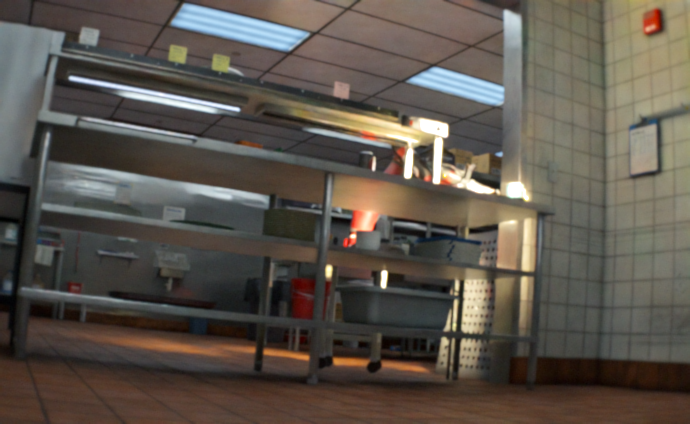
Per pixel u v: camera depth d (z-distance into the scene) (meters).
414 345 11.318
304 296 3.002
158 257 9.685
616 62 4.258
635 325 3.852
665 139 3.832
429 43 6.263
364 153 4.408
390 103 8.051
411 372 4.448
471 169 4.192
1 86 3.125
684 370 3.470
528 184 3.956
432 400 2.540
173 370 2.891
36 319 7.582
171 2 5.784
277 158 2.862
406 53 6.547
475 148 9.608
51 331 5.096
